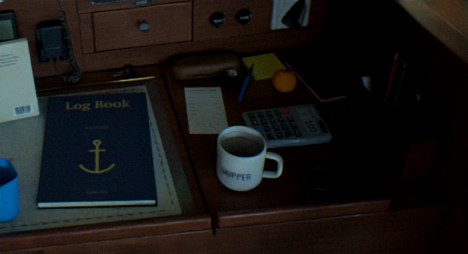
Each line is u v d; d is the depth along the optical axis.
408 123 0.998
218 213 0.954
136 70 1.360
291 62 1.301
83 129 1.175
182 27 1.317
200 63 1.287
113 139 1.140
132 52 1.349
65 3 1.274
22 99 1.229
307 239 0.985
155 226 0.951
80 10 1.285
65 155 1.118
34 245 0.968
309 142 1.088
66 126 1.189
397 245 1.001
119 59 1.359
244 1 1.285
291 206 0.947
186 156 1.107
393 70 1.030
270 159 1.075
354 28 1.189
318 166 1.047
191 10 1.294
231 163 0.986
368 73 1.097
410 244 1.000
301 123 1.121
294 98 1.211
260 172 1.001
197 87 1.280
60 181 1.062
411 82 0.968
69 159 1.107
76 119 1.204
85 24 1.305
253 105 1.208
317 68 1.272
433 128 0.966
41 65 1.361
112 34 1.321
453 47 0.893
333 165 1.045
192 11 1.301
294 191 1.006
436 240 0.994
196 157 1.102
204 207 1.001
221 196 1.016
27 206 1.049
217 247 0.989
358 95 1.117
